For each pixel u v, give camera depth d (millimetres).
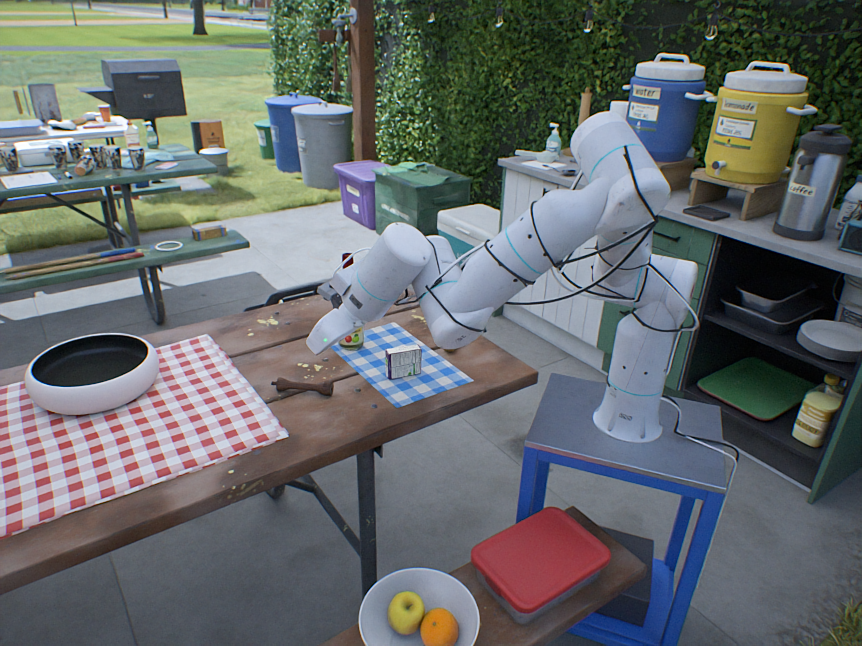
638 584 1625
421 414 1407
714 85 3061
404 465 2405
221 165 6086
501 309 3561
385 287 1153
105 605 1829
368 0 4758
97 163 3323
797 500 2274
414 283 1194
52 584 1890
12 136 4158
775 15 2793
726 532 2129
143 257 3054
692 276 1262
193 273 4036
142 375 1415
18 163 3262
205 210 5025
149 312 3527
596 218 989
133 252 3111
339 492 2267
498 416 2702
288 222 4993
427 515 2173
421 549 2038
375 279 1148
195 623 1782
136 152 3247
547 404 1569
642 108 2504
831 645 1767
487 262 1075
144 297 3525
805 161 1987
